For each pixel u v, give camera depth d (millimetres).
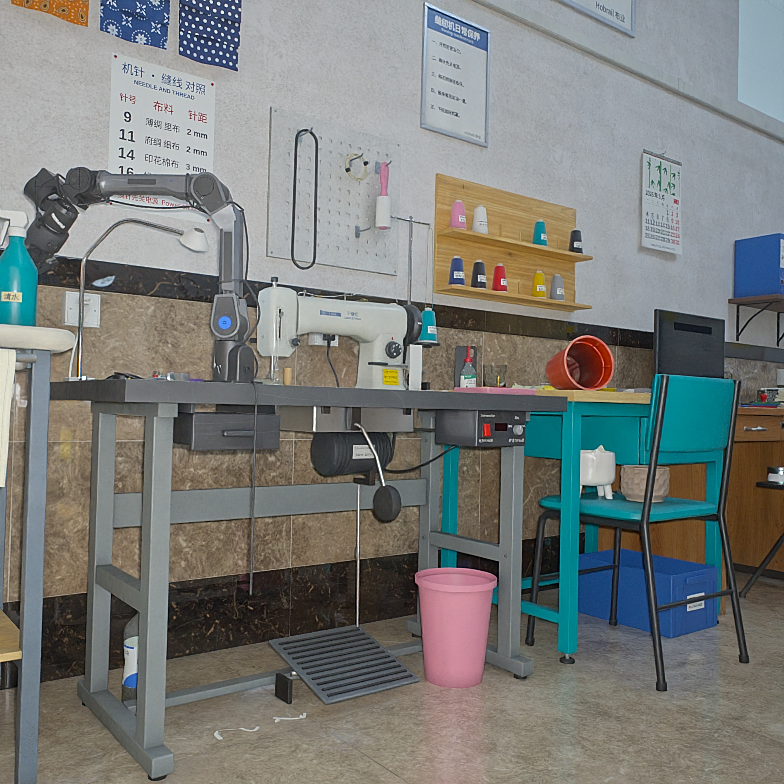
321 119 2500
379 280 2638
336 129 2516
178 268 2211
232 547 2288
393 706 1868
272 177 2375
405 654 2162
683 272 3729
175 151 2205
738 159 4034
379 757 1596
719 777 1544
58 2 1991
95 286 2043
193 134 2237
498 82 2982
